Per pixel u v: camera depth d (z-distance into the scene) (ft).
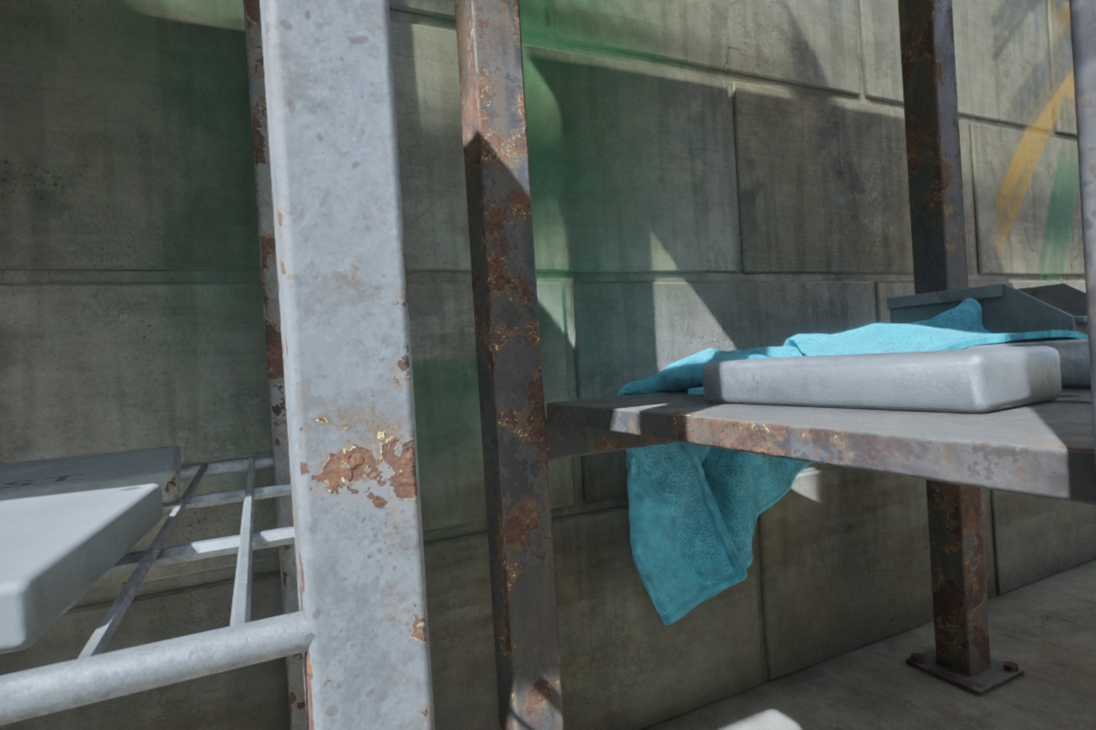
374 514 0.506
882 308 2.661
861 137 2.627
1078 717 2.020
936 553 2.352
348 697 0.495
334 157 0.499
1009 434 0.643
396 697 0.511
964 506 2.269
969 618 2.268
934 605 2.371
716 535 1.813
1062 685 2.206
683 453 1.852
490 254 1.495
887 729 2.019
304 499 0.485
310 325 0.488
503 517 1.499
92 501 0.747
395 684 0.511
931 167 2.283
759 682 2.316
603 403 1.408
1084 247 0.425
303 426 0.485
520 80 1.539
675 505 1.809
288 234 0.484
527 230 1.539
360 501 0.502
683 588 1.822
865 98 2.663
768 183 2.394
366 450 0.505
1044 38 3.254
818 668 2.424
